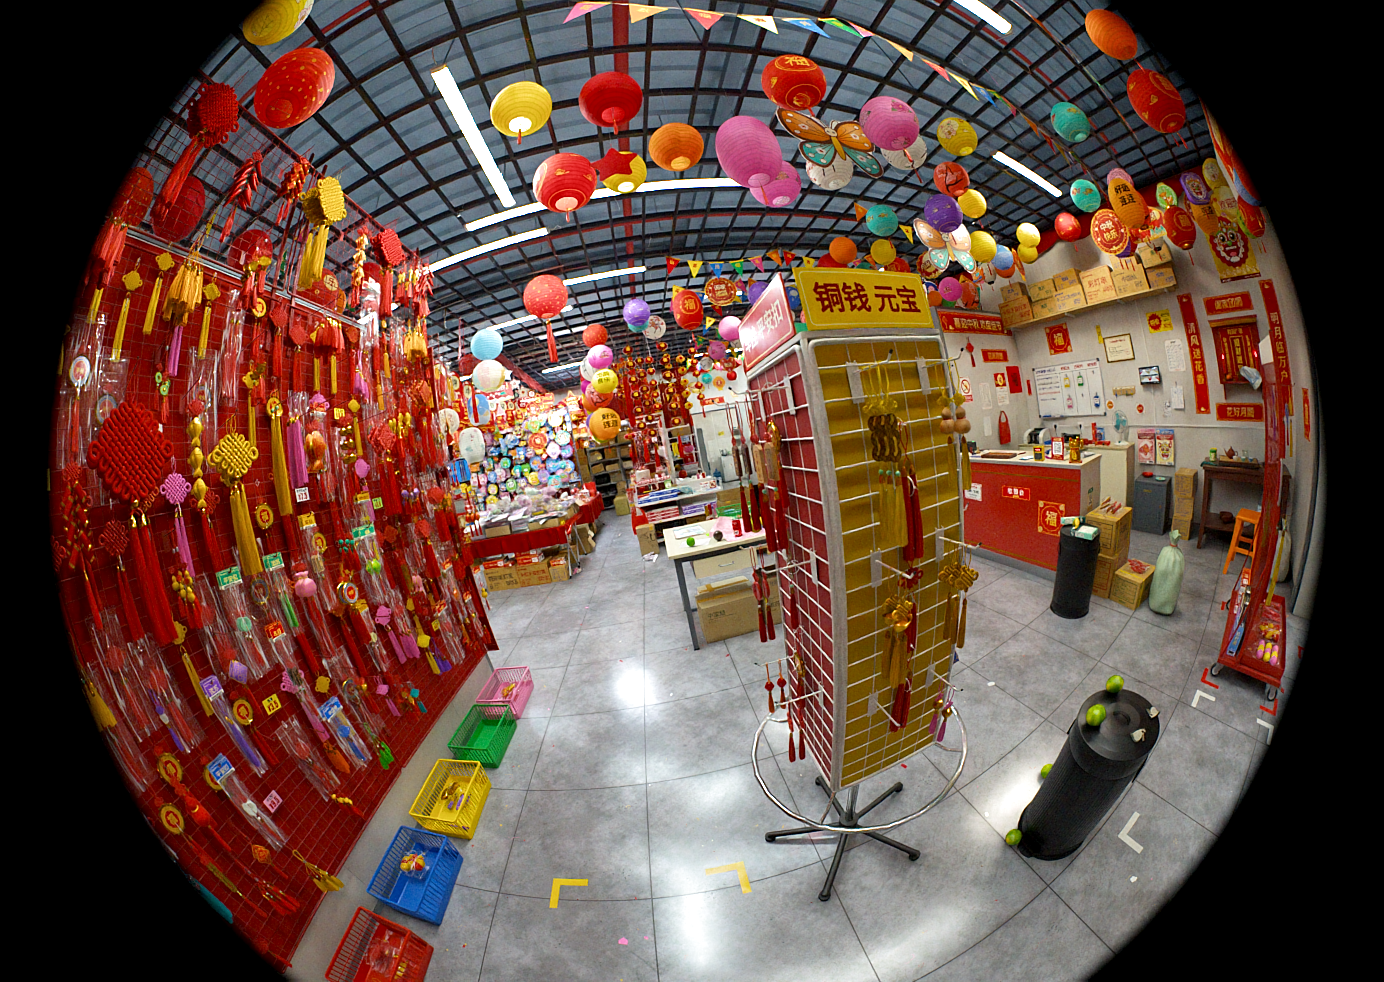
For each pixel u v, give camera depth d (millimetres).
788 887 635
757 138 1063
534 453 6632
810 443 532
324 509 1006
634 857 846
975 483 2541
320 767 531
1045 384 2793
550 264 4224
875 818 817
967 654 1514
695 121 2130
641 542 4939
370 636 961
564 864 794
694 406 8331
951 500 531
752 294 3336
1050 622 1376
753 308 630
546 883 690
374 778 751
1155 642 648
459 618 1877
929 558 540
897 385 505
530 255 3791
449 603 1861
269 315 632
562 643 2750
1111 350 1753
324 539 953
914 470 494
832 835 808
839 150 1250
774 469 556
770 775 1194
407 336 1589
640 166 1373
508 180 2328
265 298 609
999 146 1773
